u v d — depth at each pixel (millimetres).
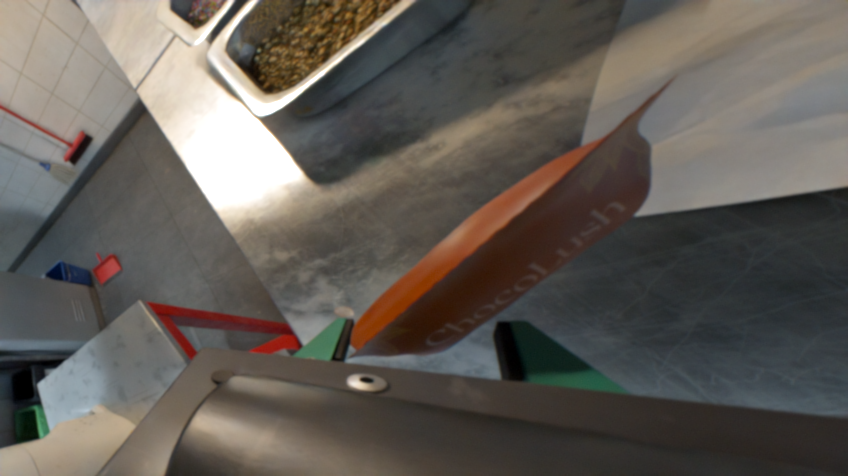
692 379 121
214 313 484
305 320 238
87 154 2076
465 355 169
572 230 59
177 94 392
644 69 136
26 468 253
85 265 2209
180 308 420
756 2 119
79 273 2063
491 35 175
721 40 123
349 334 97
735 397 114
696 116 124
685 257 124
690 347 122
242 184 298
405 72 205
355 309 213
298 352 96
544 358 64
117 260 1864
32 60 1468
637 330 131
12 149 1905
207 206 1347
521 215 53
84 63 1515
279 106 214
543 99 158
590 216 58
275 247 264
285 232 259
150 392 333
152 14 458
